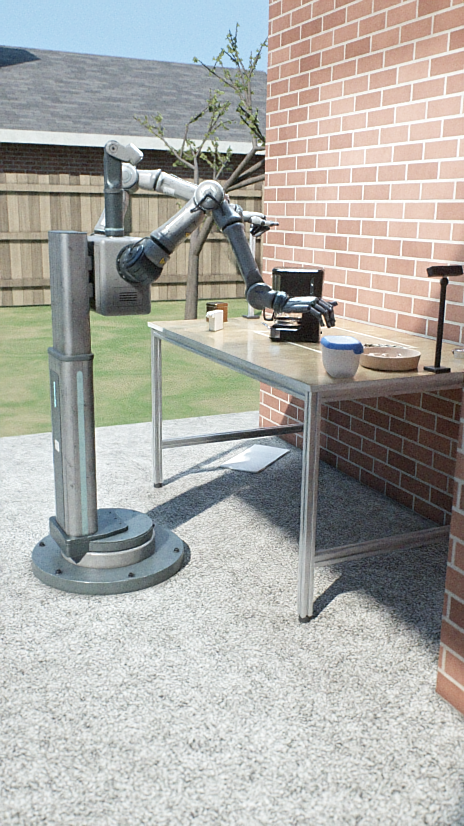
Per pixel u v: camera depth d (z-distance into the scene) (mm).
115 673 2146
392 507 3383
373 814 1658
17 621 2407
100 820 1630
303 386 2251
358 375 2365
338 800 1696
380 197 3332
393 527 3169
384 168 3288
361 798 1702
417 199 3116
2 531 3072
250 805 1678
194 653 2248
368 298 3480
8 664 2181
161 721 1948
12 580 2671
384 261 3349
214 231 12179
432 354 2734
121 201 2533
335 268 3698
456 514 1931
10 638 2312
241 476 3748
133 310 2526
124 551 2674
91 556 2656
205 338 3001
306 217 3891
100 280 2470
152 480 3674
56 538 2735
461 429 1885
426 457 3218
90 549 2660
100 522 2771
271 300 2321
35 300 11256
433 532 2572
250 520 3218
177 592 2605
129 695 2050
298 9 3776
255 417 4819
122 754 1828
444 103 2924
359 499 3471
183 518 3228
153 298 12009
